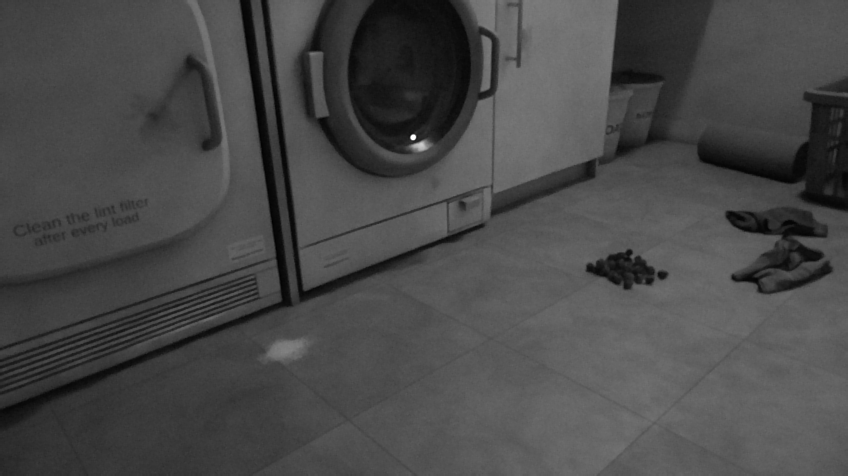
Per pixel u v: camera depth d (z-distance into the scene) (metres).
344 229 1.298
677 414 0.915
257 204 1.132
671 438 0.867
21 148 0.820
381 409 0.940
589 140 1.908
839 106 1.622
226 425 0.914
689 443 0.857
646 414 0.916
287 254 1.204
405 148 1.311
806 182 1.772
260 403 0.960
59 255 0.892
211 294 1.130
